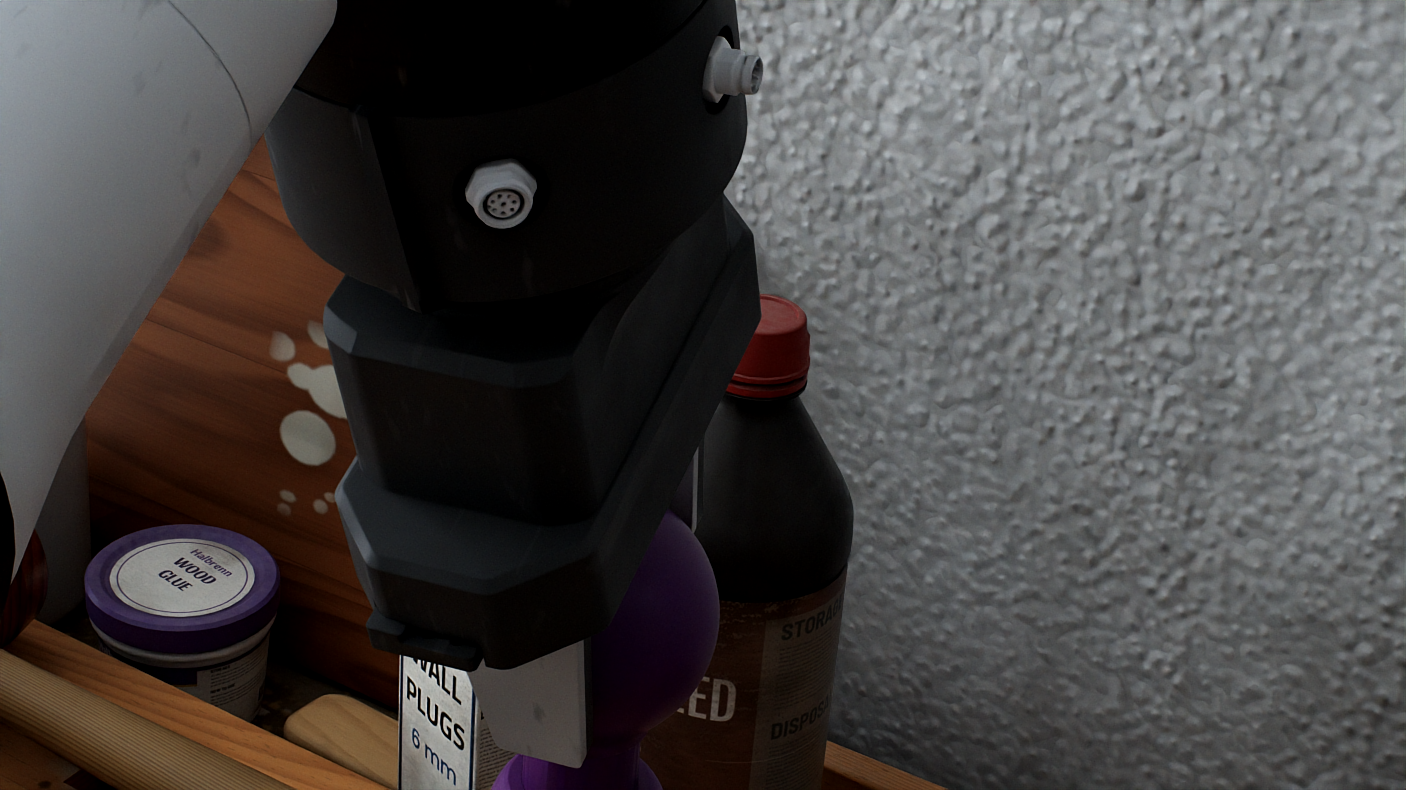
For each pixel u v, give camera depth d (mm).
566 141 422
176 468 1080
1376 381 841
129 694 959
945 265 911
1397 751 885
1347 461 857
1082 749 956
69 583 1072
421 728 857
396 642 487
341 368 471
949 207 900
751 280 537
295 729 970
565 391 456
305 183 441
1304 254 838
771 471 834
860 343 944
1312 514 871
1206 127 839
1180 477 895
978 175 889
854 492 970
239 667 1000
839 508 851
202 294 1062
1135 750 944
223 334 1059
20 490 314
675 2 421
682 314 507
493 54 406
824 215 930
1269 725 907
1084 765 958
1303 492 870
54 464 325
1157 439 894
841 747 972
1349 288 834
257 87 341
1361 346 839
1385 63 797
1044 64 860
